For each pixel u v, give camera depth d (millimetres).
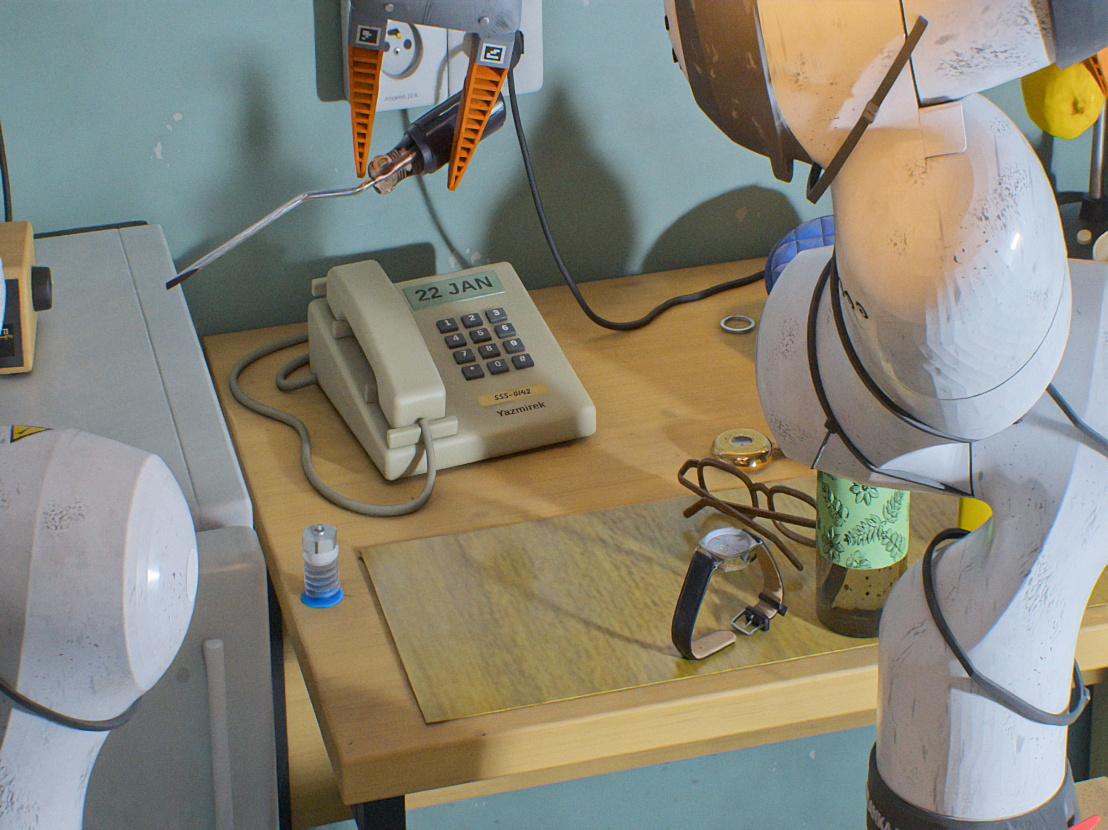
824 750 2761
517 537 2133
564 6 2460
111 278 2308
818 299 1524
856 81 1254
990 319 1296
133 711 1413
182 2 2370
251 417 2319
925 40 1240
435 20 1779
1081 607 1566
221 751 1907
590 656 1984
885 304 1294
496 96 1839
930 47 1242
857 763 2775
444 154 1906
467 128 1872
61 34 2351
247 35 2393
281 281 2468
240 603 1926
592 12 2468
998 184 1274
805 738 2751
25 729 1374
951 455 1523
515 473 2225
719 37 1252
